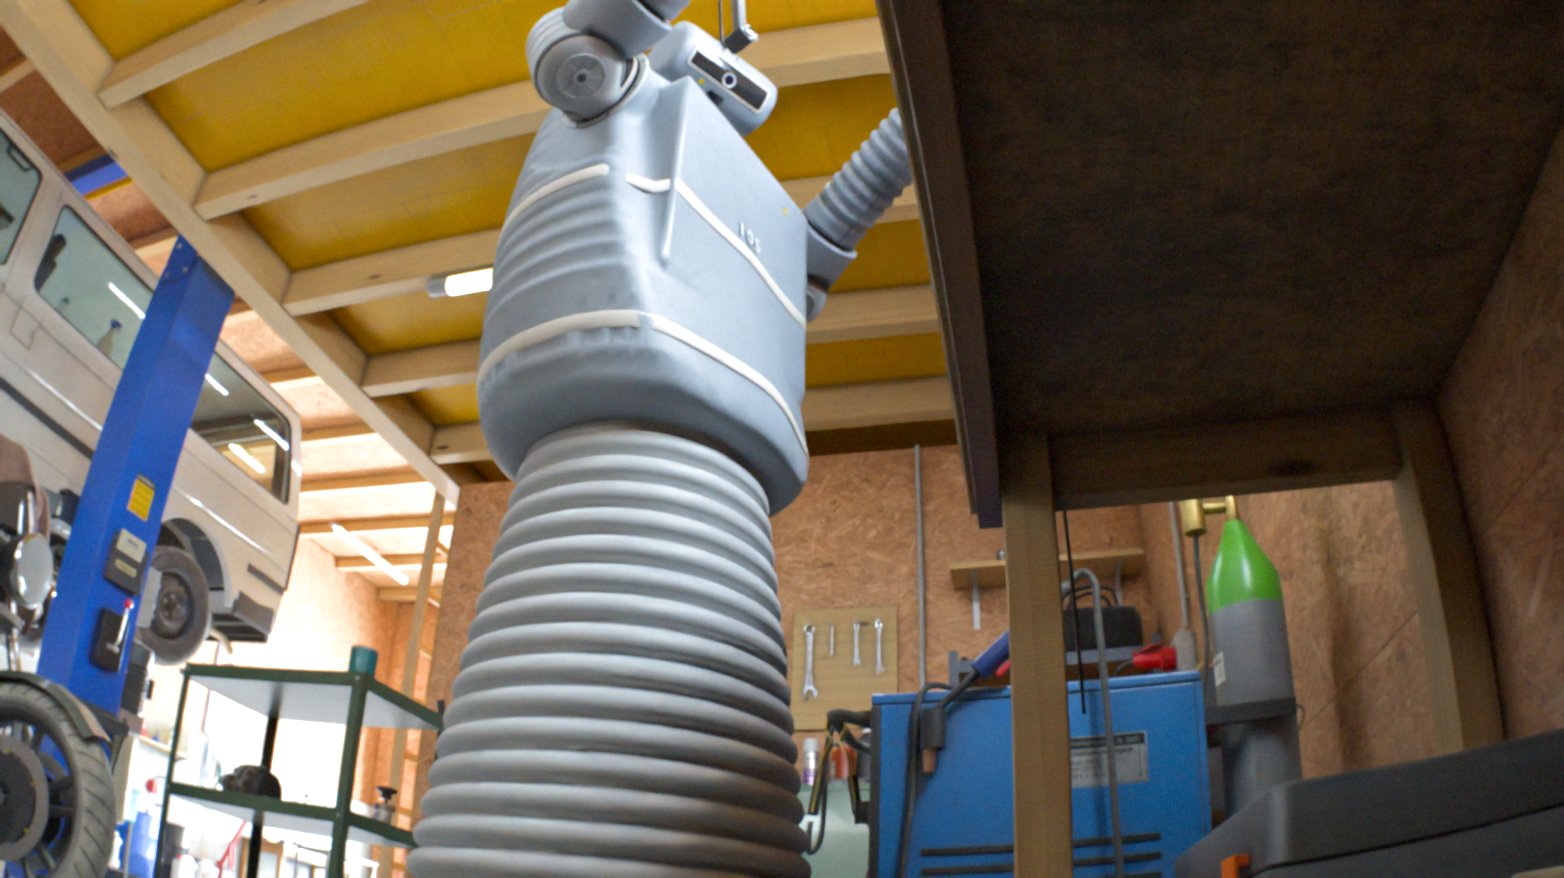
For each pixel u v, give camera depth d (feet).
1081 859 4.435
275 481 19.485
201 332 13.216
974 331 2.841
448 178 10.748
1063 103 2.382
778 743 3.410
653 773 2.984
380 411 14.203
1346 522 4.691
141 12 8.235
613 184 3.973
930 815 4.746
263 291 11.664
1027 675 3.352
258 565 17.732
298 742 32.432
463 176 10.723
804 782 12.261
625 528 3.495
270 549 18.140
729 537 3.651
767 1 8.586
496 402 3.905
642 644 3.233
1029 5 2.121
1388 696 4.035
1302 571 5.572
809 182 10.601
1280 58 2.140
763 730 3.334
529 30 8.913
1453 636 2.951
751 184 4.717
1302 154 2.416
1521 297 2.559
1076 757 4.695
